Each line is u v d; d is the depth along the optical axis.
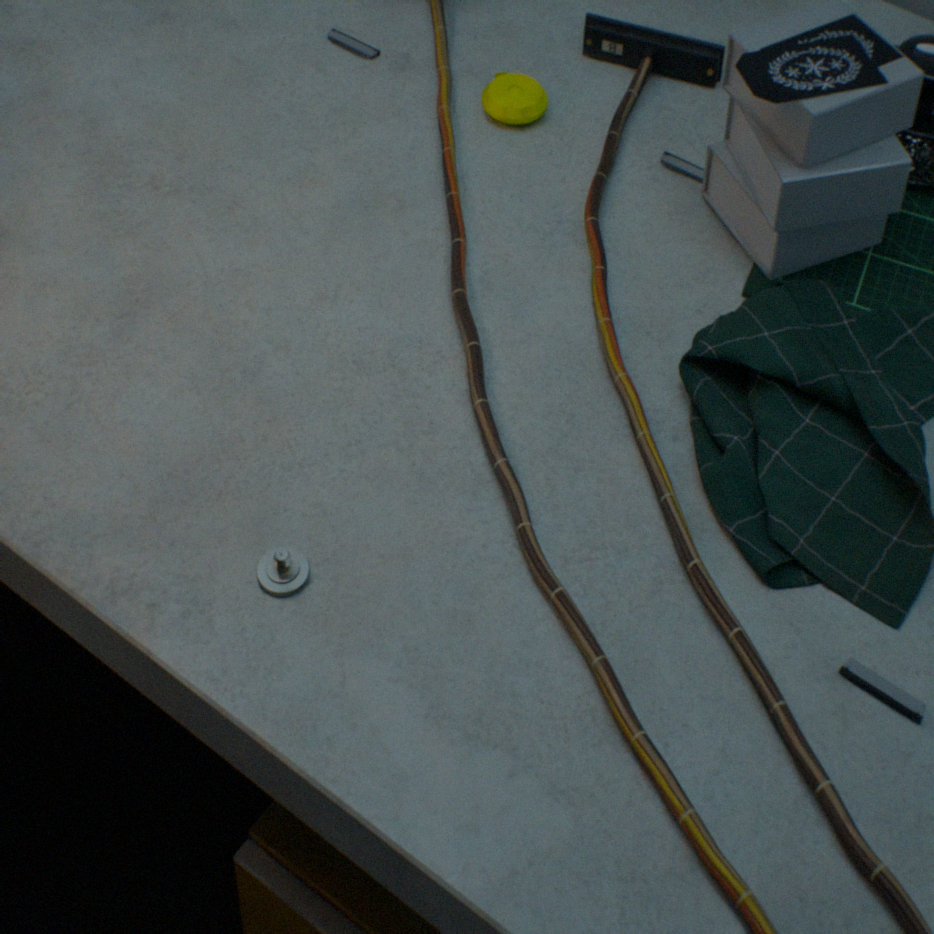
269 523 0.854
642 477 0.882
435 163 1.068
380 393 0.922
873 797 0.750
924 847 0.733
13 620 1.974
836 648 0.807
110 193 1.039
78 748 1.854
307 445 0.893
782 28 0.980
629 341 0.955
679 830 0.736
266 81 1.127
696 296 0.984
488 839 0.731
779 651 0.805
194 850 1.770
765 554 0.835
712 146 1.020
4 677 1.918
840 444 0.897
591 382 0.931
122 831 1.783
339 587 0.826
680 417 0.914
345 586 0.827
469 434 0.901
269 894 1.021
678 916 0.707
